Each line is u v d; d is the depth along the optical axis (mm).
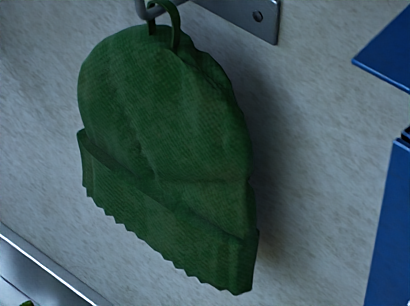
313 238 1005
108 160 1045
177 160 964
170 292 1225
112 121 996
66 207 1282
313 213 986
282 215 1017
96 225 1257
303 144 946
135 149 1005
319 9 851
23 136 1262
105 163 1041
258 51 923
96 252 1290
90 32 1068
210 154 930
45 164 1262
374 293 761
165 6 883
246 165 920
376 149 890
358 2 821
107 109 992
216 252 990
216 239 981
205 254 1002
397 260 727
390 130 868
